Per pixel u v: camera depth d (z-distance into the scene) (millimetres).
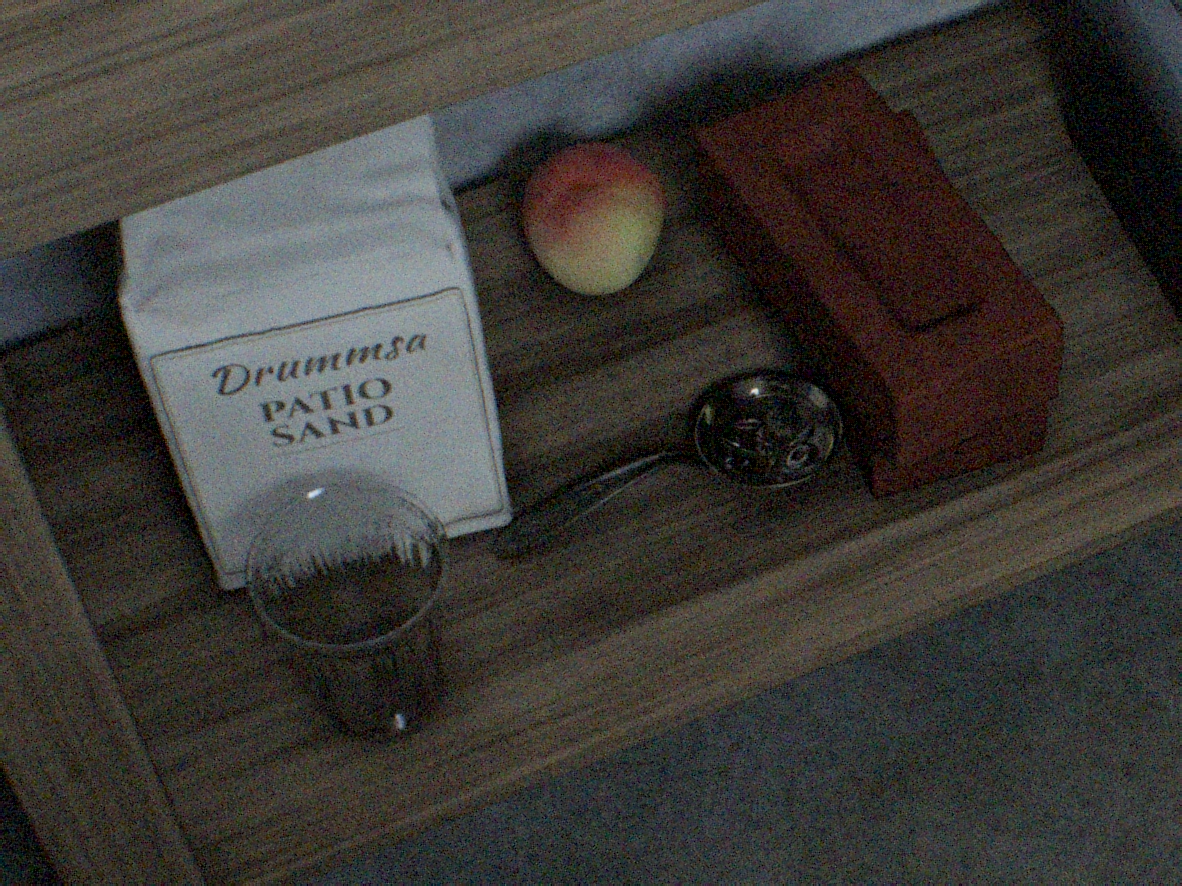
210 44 866
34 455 1448
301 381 1288
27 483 1012
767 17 1647
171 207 1249
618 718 1382
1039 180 1614
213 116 890
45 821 1181
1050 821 1616
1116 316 1558
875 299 1387
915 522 1465
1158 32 1447
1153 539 1739
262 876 1315
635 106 1649
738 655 1409
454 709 1377
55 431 1458
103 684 1128
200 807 1334
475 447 1378
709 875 1578
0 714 1108
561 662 1398
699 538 1449
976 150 1625
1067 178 1617
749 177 1428
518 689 1387
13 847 1552
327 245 1245
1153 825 1619
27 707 1114
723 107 1630
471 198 1575
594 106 1630
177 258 1232
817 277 1392
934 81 1655
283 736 1360
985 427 1418
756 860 1586
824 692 1655
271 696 1373
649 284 1547
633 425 1489
